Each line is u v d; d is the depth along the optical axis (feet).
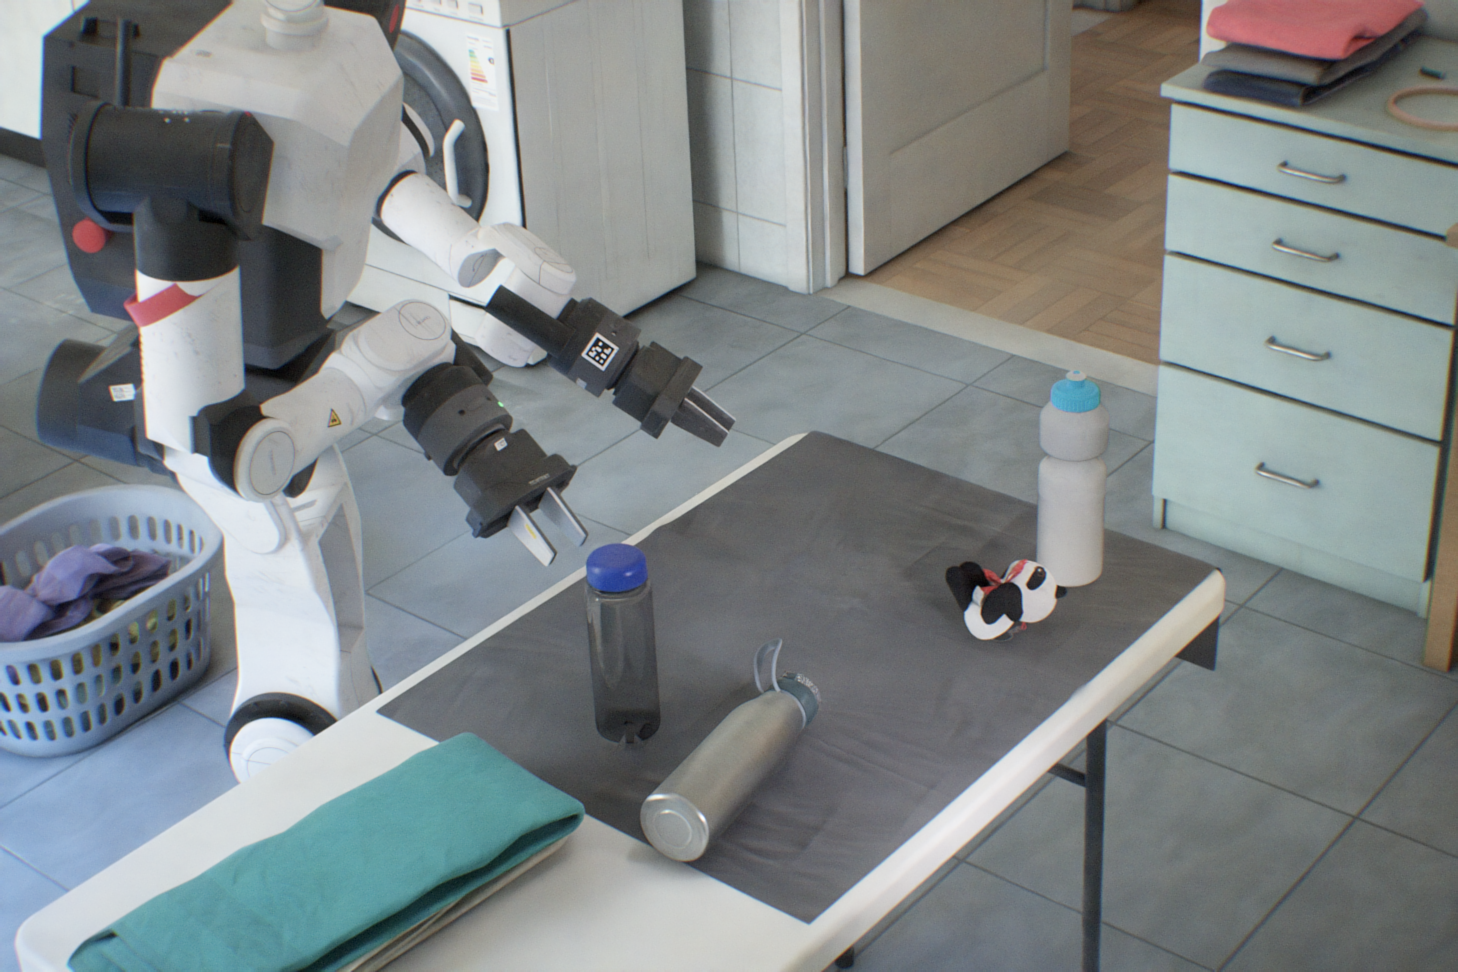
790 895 6.766
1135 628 7.928
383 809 6.836
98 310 7.290
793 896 6.761
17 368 15.816
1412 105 11.536
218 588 13.146
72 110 6.883
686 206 16.119
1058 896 10.483
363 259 7.491
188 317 6.514
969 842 10.860
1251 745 11.423
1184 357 12.599
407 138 8.443
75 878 10.869
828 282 16.362
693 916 6.706
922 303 16.083
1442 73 11.849
